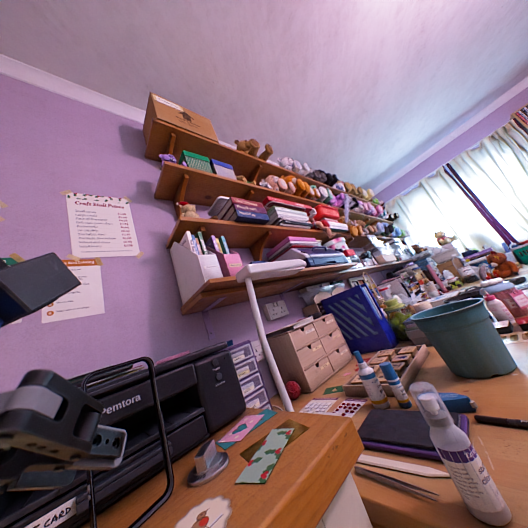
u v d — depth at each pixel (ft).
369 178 9.291
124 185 3.085
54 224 2.331
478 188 7.586
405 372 1.854
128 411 1.006
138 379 1.097
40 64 3.000
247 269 1.791
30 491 0.877
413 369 1.948
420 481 0.942
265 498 0.608
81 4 2.660
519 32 5.175
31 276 0.448
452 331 1.601
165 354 2.367
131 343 2.230
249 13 3.252
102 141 3.223
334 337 3.196
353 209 6.694
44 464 0.354
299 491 0.613
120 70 3.343
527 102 6.844
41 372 0.310
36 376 0.304
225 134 4.980
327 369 2.794
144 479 0.941
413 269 7.032
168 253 2.982
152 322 2.443
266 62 3.925
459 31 4.639
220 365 1.363
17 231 2.114
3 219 2.087
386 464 1.082
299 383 2.596
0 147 2.377
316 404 2.109
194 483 0.787
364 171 8.615
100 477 0.859
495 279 2.568
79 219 2.499
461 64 5.452
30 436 0.277
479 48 5.202
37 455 0.353
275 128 5.299
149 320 2.435
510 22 4.855
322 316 3.452
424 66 5.136
